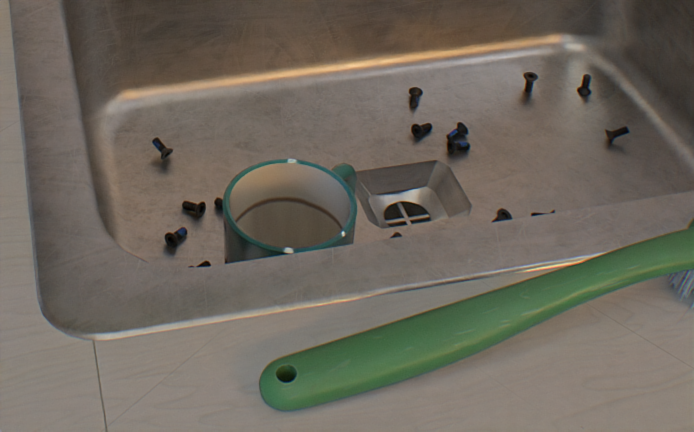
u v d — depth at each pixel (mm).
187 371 474
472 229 538
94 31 859
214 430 449
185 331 492
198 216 789
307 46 916
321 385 451
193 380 470
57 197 562
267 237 730
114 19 866
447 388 464
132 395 464
